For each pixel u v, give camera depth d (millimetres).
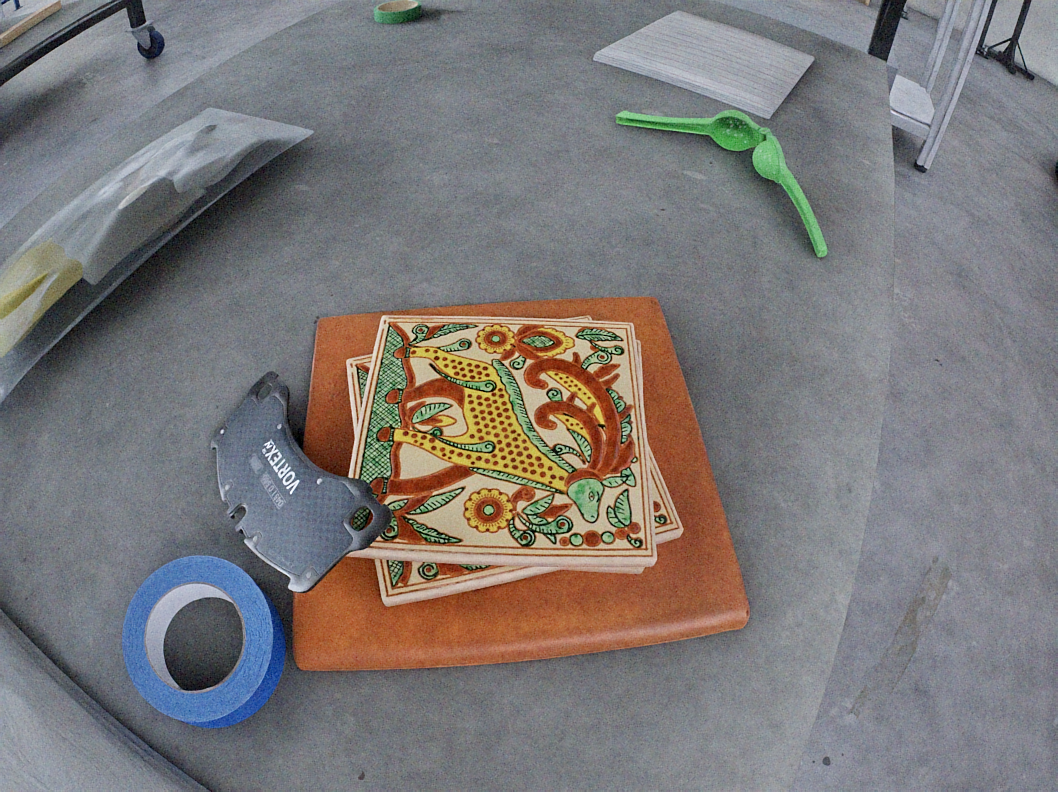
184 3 2294
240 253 612
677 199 683
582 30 1007
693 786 341
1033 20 2398
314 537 377
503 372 462
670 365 517
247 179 697
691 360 542
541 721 367
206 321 554
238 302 569
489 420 437
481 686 379
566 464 419
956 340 1033
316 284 584
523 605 397
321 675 376
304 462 418
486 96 820
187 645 378
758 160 694
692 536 428
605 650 395
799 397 523
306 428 470
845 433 503
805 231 667
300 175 698
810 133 821
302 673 376
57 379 509
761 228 662
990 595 731
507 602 398
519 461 419
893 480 848
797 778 605
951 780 577
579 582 408
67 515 427
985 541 784
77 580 395
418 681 379
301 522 388
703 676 385
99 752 305
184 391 505
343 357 511
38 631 365
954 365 994
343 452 458
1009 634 692
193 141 649
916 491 837
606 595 403
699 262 619
